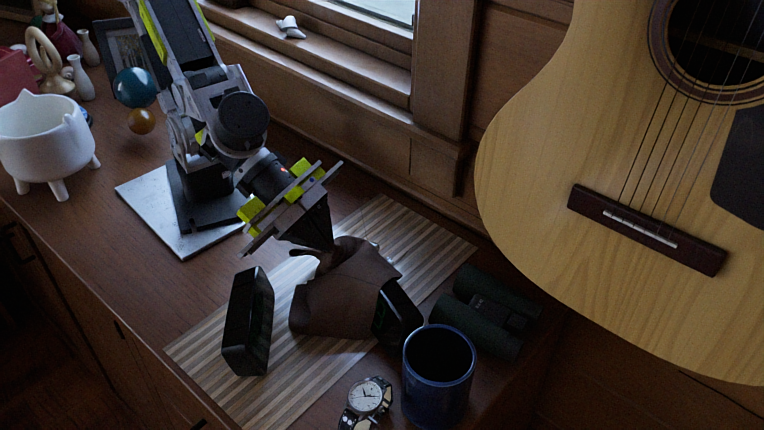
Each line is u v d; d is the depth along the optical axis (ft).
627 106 1.687
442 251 3.073
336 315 2.571
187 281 2.908
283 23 3.519
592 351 3.061
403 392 2.286
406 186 3.422
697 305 1.825
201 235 3.119
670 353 1.977
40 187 3.468
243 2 3.898
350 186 3.493
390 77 3.186
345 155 3.700
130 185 3.441
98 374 5.293
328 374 2.502
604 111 1.742
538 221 2.105
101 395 5.762
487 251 3.081
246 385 2.459
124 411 5.632
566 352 3.205
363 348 2.604
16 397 5.739
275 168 2.520
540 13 2.295
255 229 2.450
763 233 1.590
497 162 2.110
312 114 3.600
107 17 5.070
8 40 4.987
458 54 2.588
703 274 1.764
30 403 5.691
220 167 3.184
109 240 3.128
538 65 2.416
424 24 2.633
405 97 3.055
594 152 1.827
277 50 3.637
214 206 3.251
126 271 2.957
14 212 3.310
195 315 2.746
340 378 2.492
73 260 3.013
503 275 2.951
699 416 2.787
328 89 3.277
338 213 3.306
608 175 1.830
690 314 1.857
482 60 2.595
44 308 5.898
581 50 1.705
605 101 1.726
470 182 3.041
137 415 5.047
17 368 5.990
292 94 3.638
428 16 2.595
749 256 1.645
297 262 3.006
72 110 3.424
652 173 1.728
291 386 2.457
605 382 3.114
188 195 3.240
